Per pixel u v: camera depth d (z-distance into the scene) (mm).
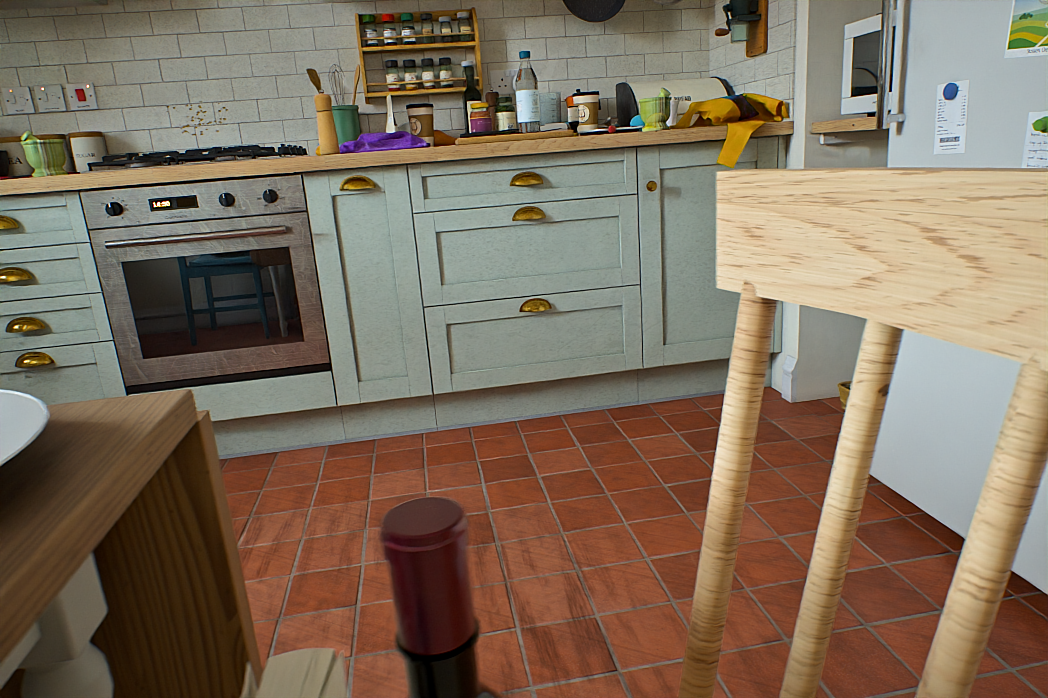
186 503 465
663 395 2428
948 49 1310
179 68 2380
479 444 2190
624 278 2229
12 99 2310
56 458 345
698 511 1703
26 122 2345
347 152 2041
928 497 1506
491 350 2225
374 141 2133
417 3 2451
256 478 2068
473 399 2317
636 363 2310
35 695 401
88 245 1948
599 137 2066
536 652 1264
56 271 1958
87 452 350
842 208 339
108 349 2026
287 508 1872
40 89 2319
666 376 2412
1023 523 264
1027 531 1257
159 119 2409
